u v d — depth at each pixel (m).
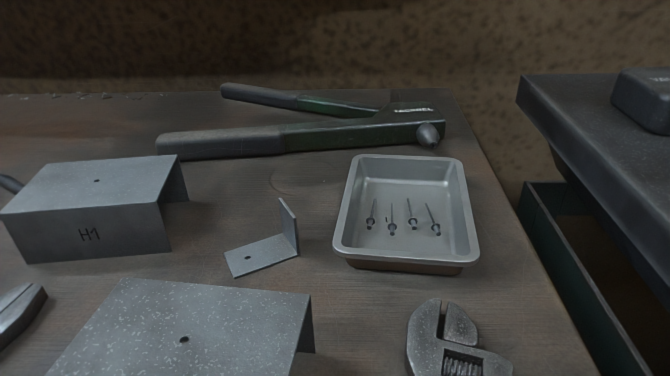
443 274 0.247
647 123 0.303
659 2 0.473
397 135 0.380
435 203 0.308
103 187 0.267
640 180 0.254
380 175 0.335
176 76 0.545
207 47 0.523
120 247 0.267
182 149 0.365
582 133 0.308
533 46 0.504
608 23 0.487
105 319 0.178
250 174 0.353
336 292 0.240
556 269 0.390
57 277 0.257
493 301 0.230
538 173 0.597
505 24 0.493
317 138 0.374
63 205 0.251
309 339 0.201
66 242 0.261
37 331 0.223
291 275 0.252
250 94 0.481
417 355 0.191
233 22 0.505
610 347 0.307
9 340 0.215
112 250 0.268
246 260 0.262
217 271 0.257
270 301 0.183
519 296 0.233
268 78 0.541
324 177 0.345
